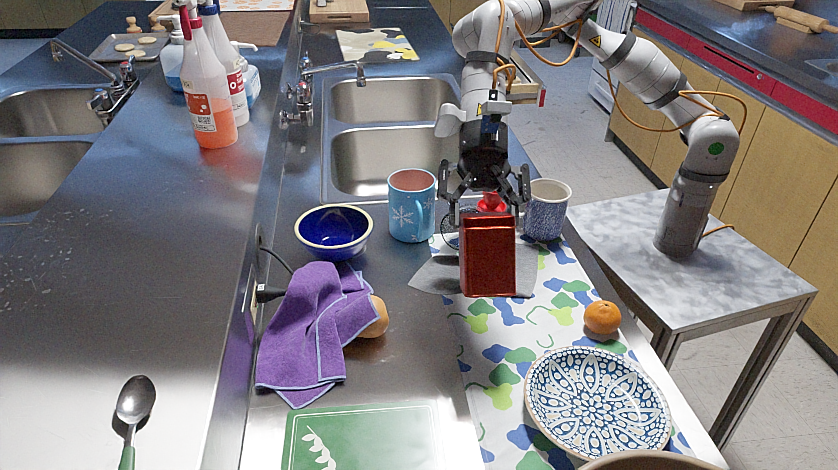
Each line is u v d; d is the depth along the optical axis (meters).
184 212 0.922
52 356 0.662
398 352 0.865
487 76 0.824
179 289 0.763
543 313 0.941
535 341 0.887
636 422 0.757
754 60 2.211
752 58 2.221
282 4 2.130
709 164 1.136
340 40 2.242
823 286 1.983
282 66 1.538
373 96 1.909
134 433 0.563
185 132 1.178
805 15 2.418
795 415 1.862
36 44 5.122
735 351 2.095
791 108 2.072
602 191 3.062
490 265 0.766
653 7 2.894
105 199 0.953
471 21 0.848
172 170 1.040
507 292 0.773
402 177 1.116
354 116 1.937
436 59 2.067
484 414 0.772
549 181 1.111
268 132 1.184
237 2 2.145
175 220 0.903
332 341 0.846
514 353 0.866
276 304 0.953
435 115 1.956
